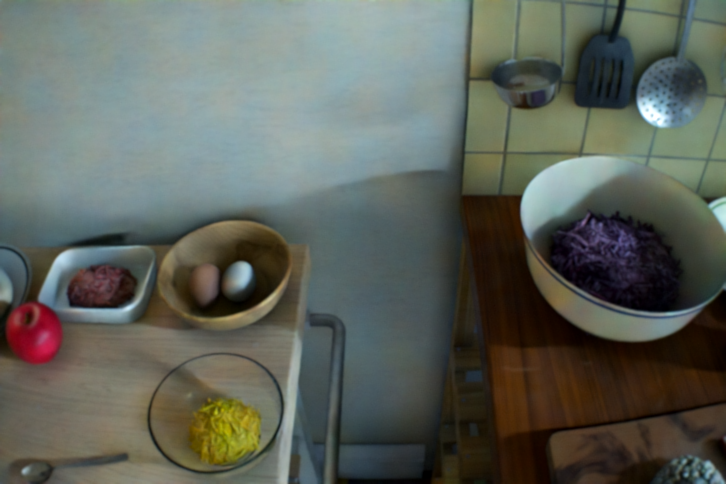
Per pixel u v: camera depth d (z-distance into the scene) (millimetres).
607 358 564
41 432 553
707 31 582
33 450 534
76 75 662
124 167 767
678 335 576
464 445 794
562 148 721
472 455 780
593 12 587
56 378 612
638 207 659
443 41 636
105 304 684
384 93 686
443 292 928
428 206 806
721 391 513
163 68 662
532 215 632
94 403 587
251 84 680
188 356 640
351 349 1039
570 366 561
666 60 603
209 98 693
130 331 668
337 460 617
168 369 625
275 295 635
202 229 722
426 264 885
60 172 772
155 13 609
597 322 512
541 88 637
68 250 733
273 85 681
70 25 611
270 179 780
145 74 666
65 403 585
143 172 773
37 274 749
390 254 872
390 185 783
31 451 533
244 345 651
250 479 524
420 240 851
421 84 676
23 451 531
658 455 453
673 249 626
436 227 833
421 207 808
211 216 828
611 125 692
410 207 809
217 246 736
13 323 585
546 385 546
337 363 714
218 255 735
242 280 666
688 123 679
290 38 637
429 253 869
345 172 770
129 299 693
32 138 729
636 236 604
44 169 768
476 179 762
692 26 581
